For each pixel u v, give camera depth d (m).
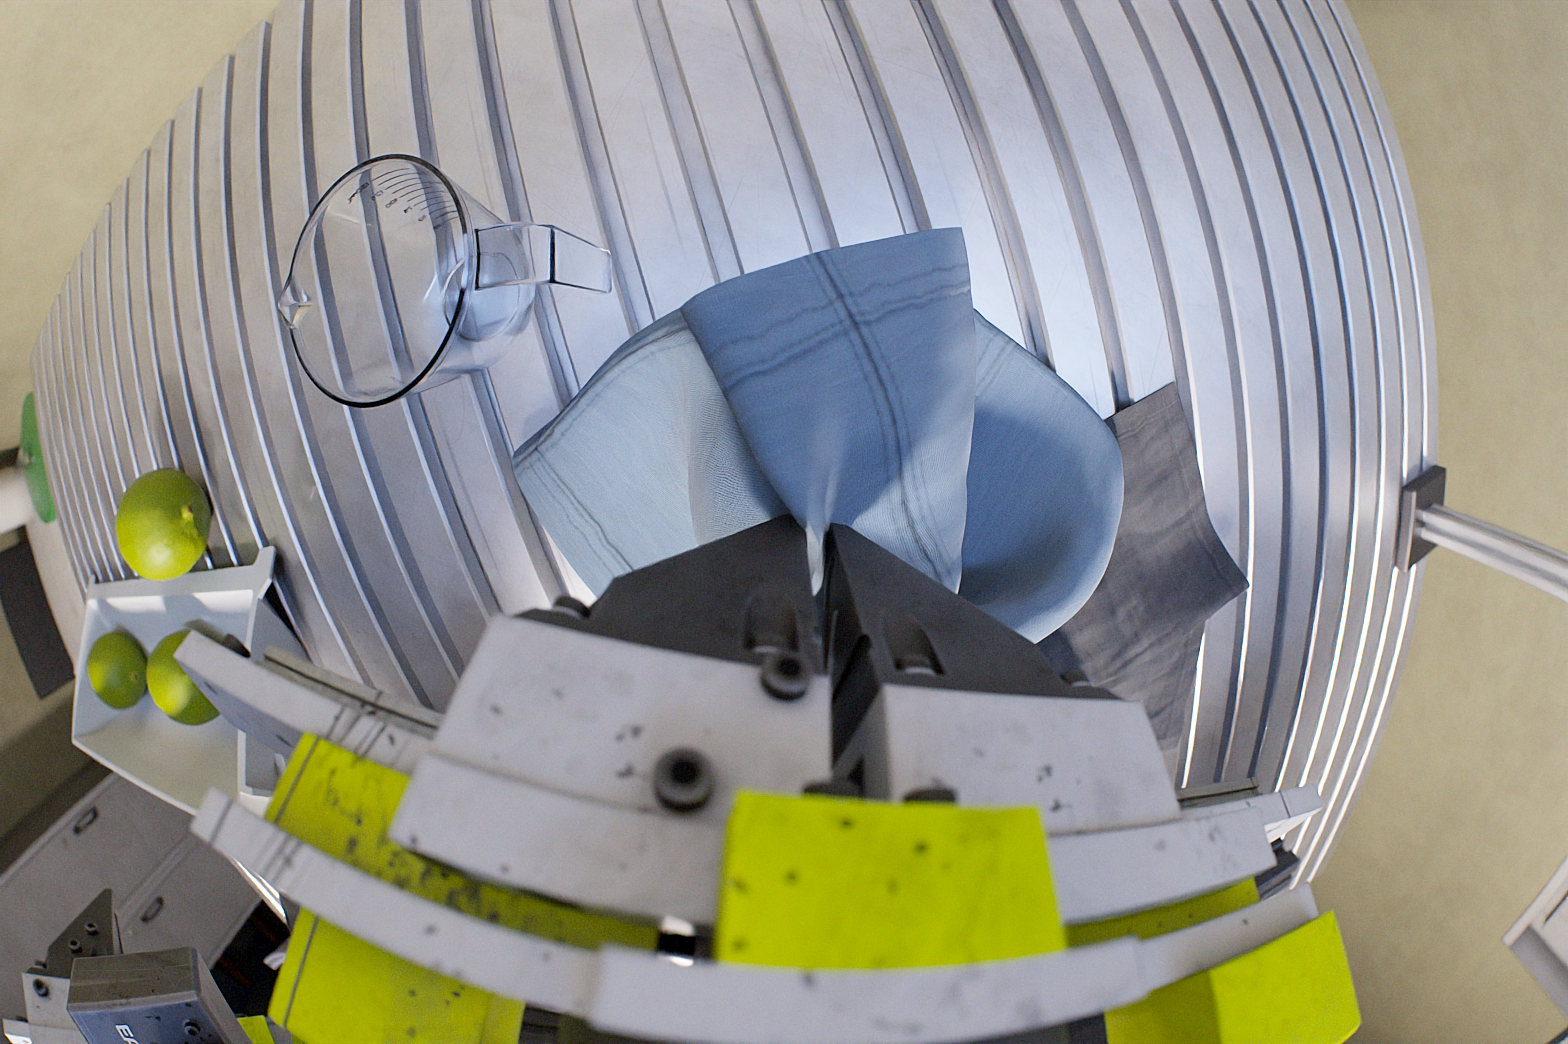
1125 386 0.195
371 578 0.203
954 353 0.144
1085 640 0.206
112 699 0.165
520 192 0.178
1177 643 0.220
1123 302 0.183
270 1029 0.061
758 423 0.109
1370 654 0.239
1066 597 0.157
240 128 0.142
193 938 0.517
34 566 0.451
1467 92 0.191
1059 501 0.180
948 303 0.147
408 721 0.060
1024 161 0.170
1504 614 0.342
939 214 0.175
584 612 0.070
